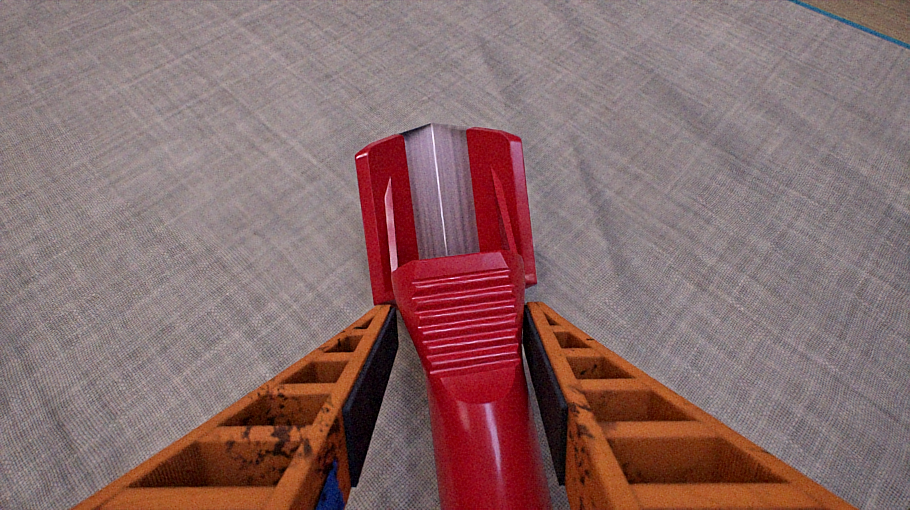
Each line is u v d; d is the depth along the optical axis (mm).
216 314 124
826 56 189
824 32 198
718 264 135
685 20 202
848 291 131
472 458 75
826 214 145
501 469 74
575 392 65
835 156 159
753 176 153
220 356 118
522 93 174
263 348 119
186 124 163
